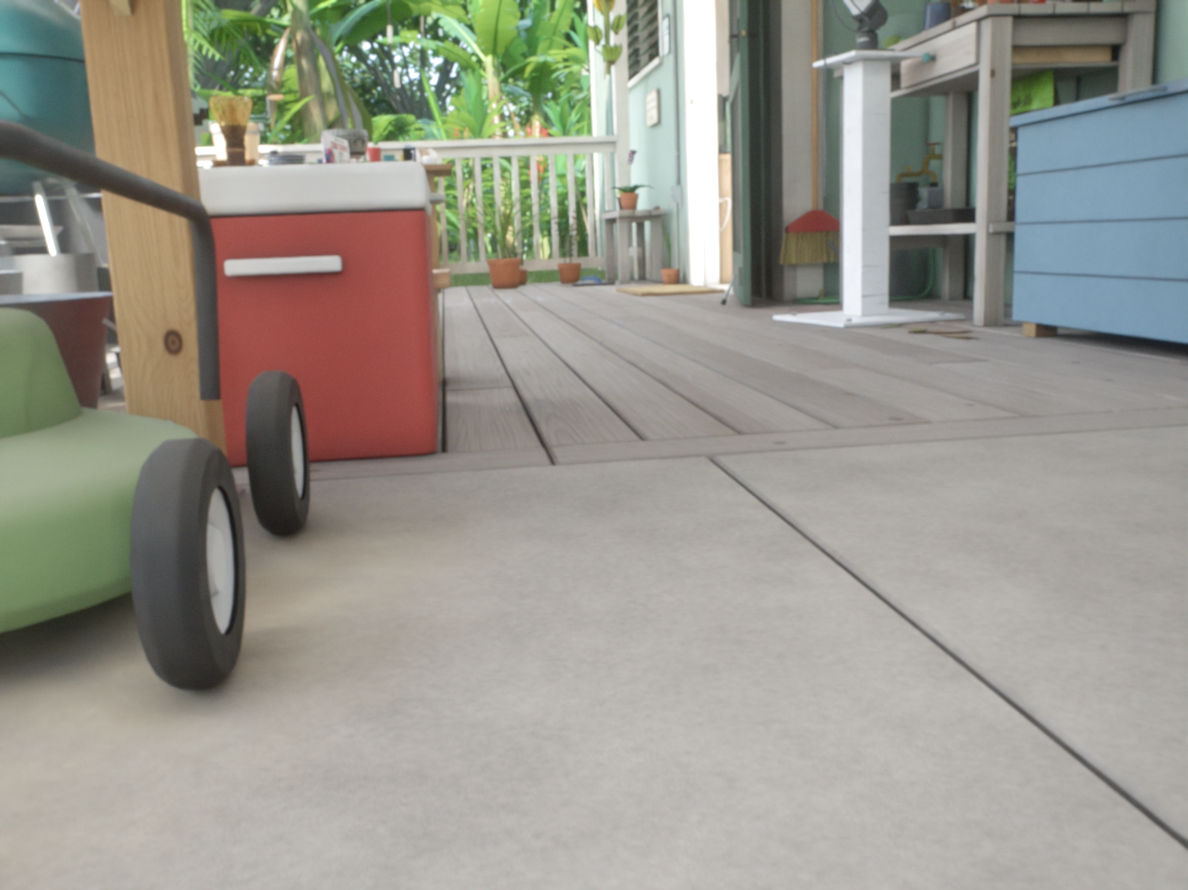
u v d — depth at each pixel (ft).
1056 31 10.109
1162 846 1.727
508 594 3.088
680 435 5.438
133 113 3.964
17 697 2.500
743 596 2.991
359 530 3.851
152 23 3.920
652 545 3.518
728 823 1.846
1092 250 8.266
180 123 4.037
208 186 4.807
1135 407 5.712
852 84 11.290
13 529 2.467
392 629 2.844
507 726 2.249
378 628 2.856
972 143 13.847
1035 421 5.426
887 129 11.307
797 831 1.813
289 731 2.266
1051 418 5.490
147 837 1.876
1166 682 2.332
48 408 2.927
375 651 2.695
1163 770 1.963
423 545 3.626
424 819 1.898
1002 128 10.107
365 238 4.933
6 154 2.086
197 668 2.327
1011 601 2.867
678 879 1.691
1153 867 1.673
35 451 2.740
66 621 3.010
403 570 3.356
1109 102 7.862
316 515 4.093
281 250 4.899
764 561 3.300
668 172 22.569
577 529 3.748
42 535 2.515
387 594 3.132
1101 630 2.640
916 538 3.477
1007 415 5.609
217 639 2.394
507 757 2.114
